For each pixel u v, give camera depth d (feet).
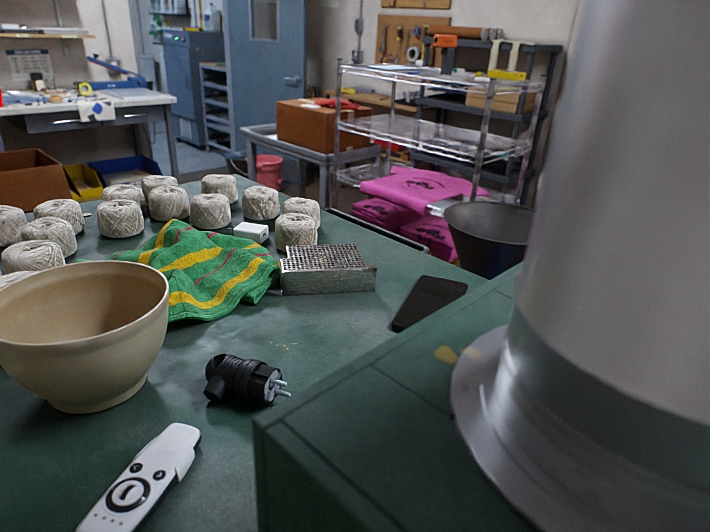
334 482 0.764
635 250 0.588
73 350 1.338
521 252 5.018
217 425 1.552
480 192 7.970
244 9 14.692
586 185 0.638
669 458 0.637
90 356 1.374
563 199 0.684
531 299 0.783
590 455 0.704
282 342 1.965
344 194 15.383
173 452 1.380
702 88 0.497
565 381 0.716
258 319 2.105
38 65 12.199
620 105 0.574
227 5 15.229
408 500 0.742
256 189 3.152
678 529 0.672
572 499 0.739
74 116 10.953
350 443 0.836
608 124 0.594
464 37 11.171
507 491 0.754
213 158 18.380
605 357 0.652
